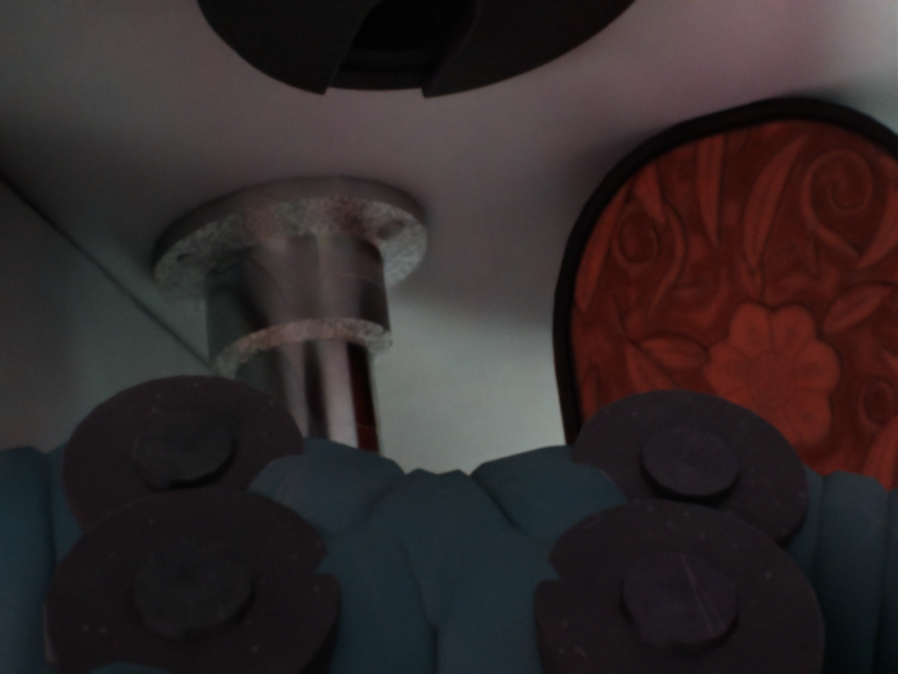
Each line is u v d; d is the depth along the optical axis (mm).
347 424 356
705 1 317
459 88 286
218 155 335
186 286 375
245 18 253
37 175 329
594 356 352
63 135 317
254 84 313
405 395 491
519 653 98
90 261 362
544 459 110
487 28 269
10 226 322
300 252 358
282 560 100
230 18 253
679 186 357
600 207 359
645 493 108
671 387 347
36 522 104
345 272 361
